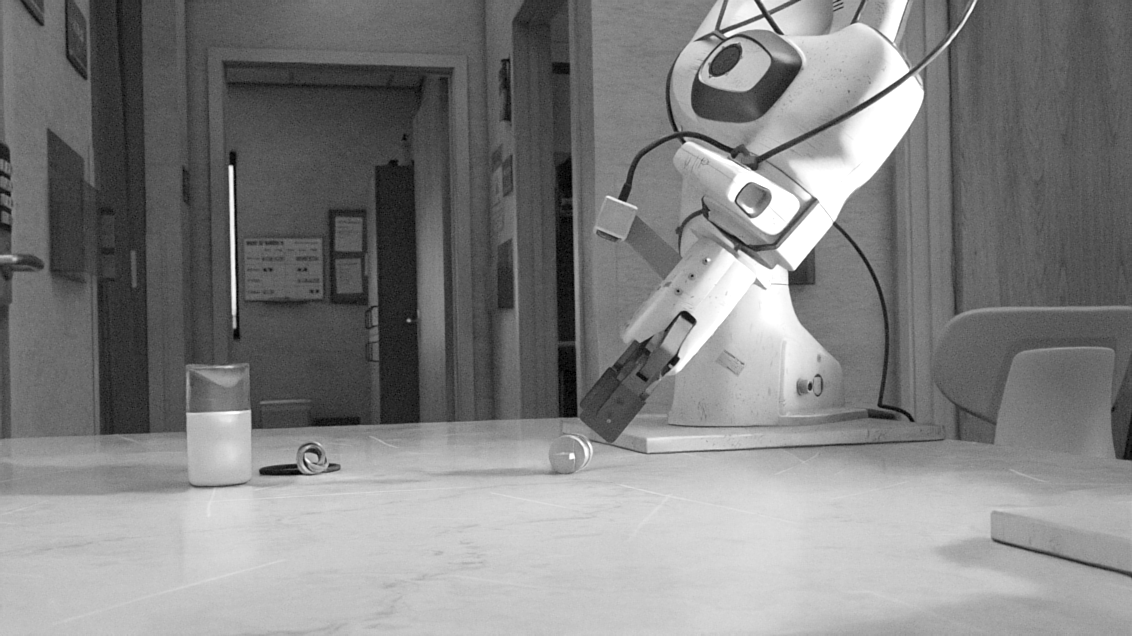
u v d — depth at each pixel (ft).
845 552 1.742
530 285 13.916
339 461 3.419
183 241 14.522
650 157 10.318
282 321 24.837
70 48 7.645
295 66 15.752
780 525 2.017
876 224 10.779
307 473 3.018
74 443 4.411
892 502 2.276
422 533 2.017
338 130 25.113
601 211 2.795
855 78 2.787
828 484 2.591
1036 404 8.098
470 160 16.148
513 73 13.908
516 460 3.326
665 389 10.334
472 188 16.152
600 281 10.203
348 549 1.868
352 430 4.808
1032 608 1.352
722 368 3.838
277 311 24.816
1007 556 1.680
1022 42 10.520
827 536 1.890
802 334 3.969
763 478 2.737
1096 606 1.355
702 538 1.898
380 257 19.933
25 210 6.417
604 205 2.793
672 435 3.497
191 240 15.351
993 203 10.460
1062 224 10.582
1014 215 10.496
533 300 13.922
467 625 1.330
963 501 2.268
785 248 2.824
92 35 15.104
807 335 4.004
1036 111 10.541
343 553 1.831
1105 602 1.374
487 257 16.190
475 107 16.168
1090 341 8.161
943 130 10.534
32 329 6.519
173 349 14.190
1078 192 10.612
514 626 1.320
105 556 1.853
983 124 10.447
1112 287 10.669
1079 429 8.156
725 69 3.006
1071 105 10.605
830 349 10.673
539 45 13.958
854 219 10.732
